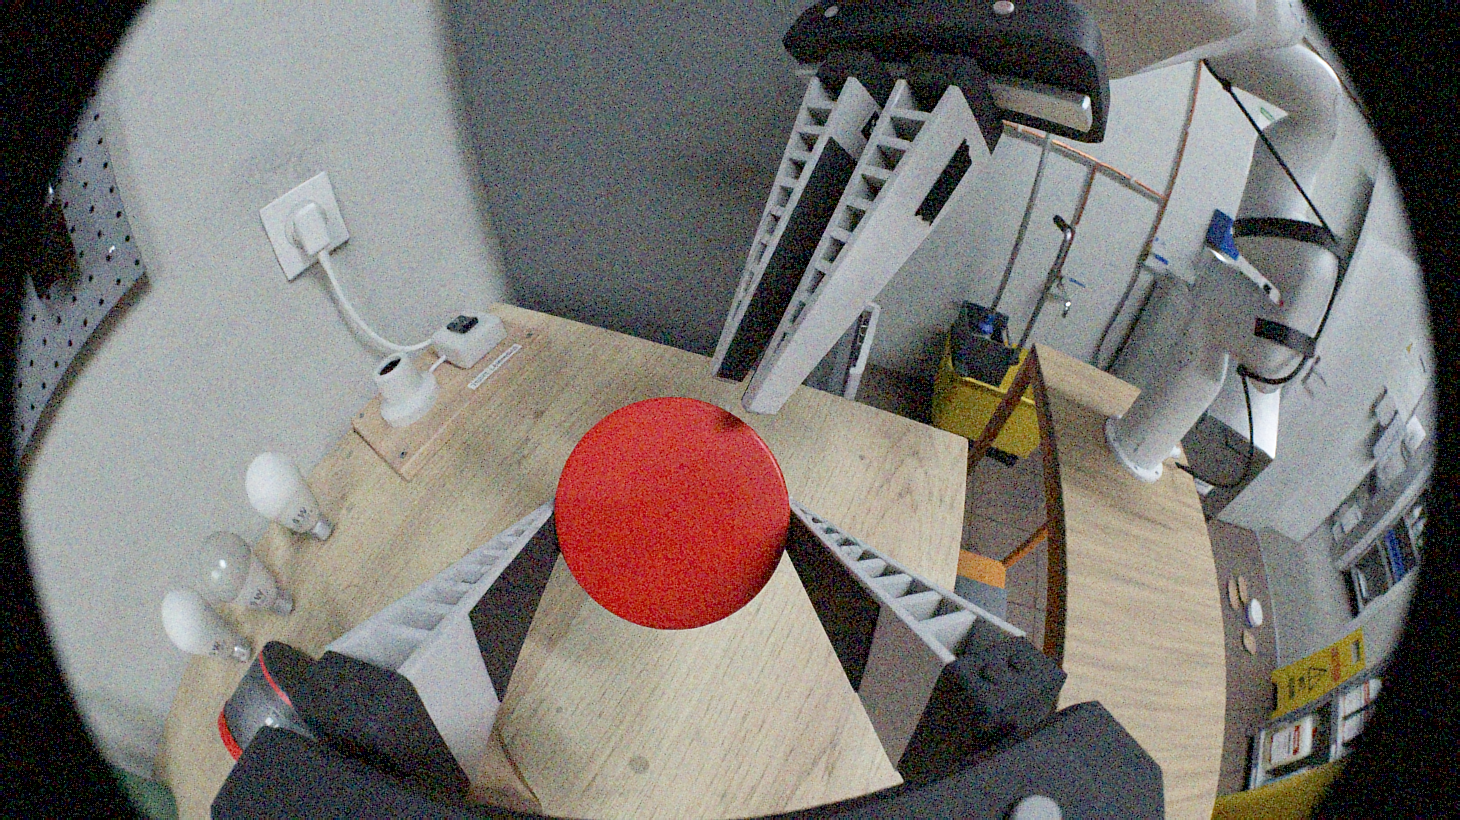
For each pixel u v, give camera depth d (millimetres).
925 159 78
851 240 91
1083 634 251
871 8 77
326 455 319
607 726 187
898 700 58
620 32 234
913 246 100
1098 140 60
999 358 1132
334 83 178
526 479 309
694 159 306
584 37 244
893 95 78
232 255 160
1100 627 250
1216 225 559
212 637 105
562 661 213
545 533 110
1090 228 935
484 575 73
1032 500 1263
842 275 96
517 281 523
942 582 245
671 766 172
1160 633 222
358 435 340
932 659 51
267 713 90
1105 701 198
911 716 53
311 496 227
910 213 90
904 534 274
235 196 139
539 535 104
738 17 202
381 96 236
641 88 271
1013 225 1098
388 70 224
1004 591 815
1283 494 657
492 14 236
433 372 381
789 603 243
